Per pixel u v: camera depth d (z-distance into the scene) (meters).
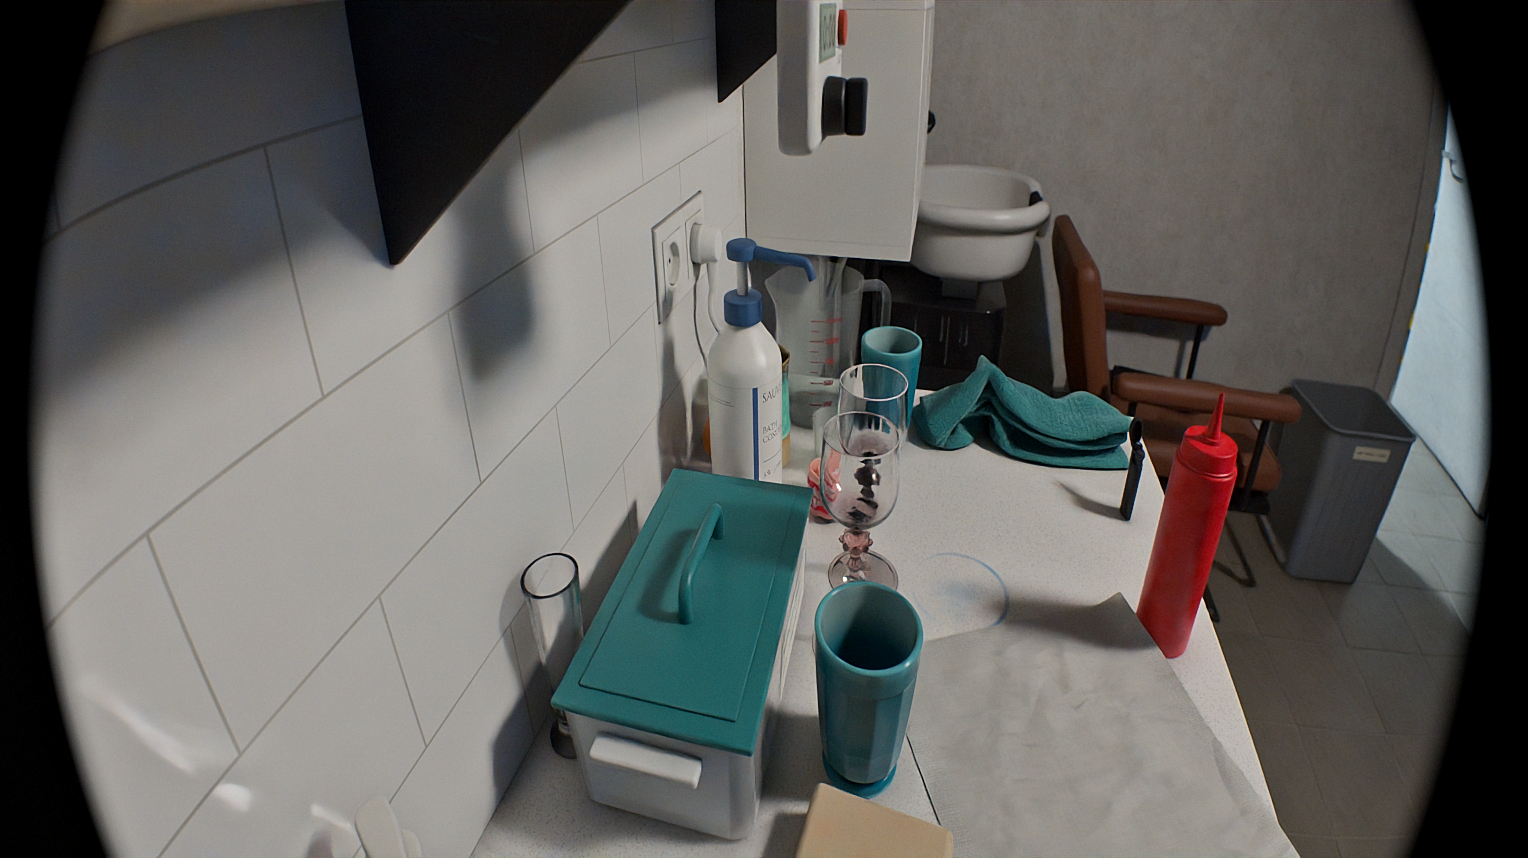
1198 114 1.913
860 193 0.973
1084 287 1.637
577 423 0.566
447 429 0.407
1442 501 2.256
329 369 0.315
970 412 0.865
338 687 0.333
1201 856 0.435
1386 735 1.502
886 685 0.435
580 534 0.588
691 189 0.783
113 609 0.214
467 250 0.411
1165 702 0.542
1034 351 2.337
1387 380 1.979
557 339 0.524
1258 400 1.539
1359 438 1.769
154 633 0.232
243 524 0.273
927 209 1.673
